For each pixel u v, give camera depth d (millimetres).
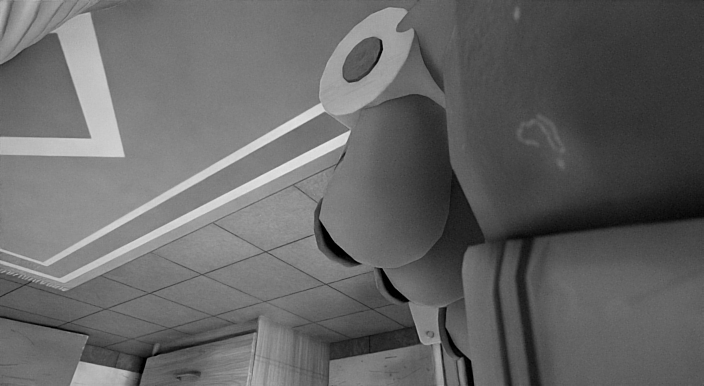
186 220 1133
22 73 735
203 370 1769
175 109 803
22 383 1736
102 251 1283
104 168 951
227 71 729
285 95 773
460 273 91
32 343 1812
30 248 1268
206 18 647
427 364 1757
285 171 957
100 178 982
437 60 75
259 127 842
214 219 1128
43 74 736
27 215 1116
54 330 1887
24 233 1194
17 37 213
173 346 2036
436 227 73
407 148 72
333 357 2032
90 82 750
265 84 753
